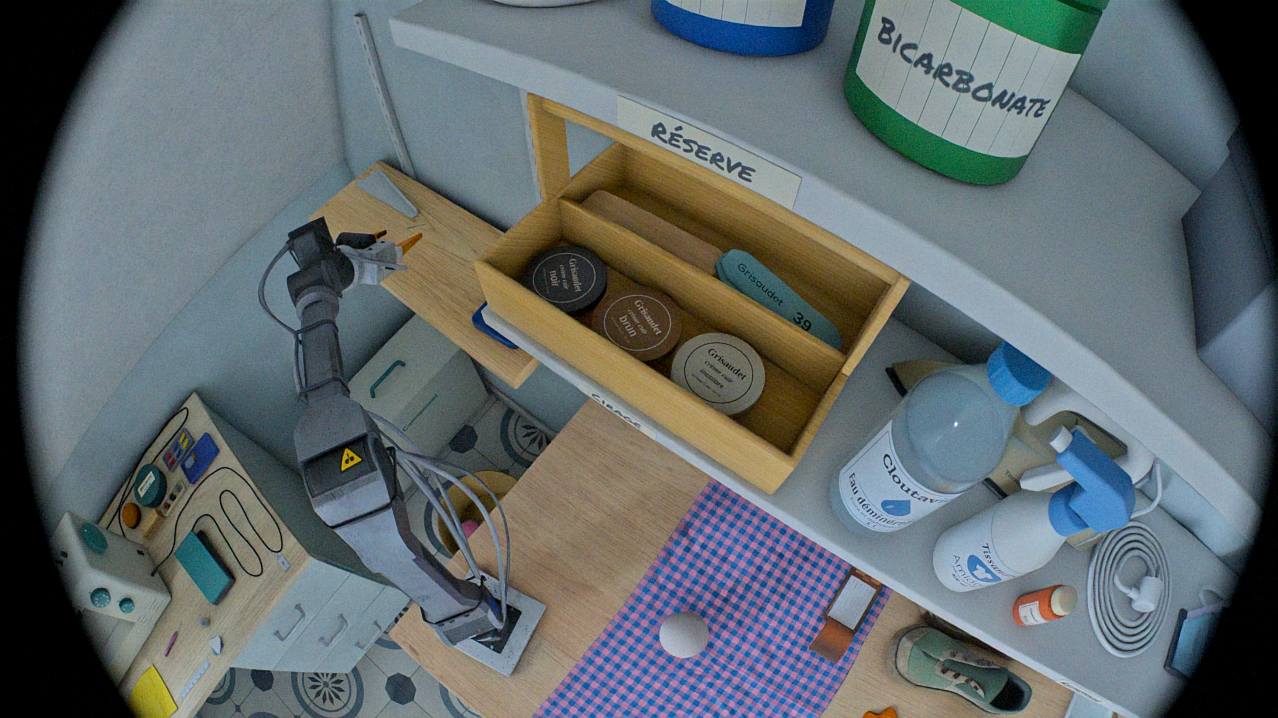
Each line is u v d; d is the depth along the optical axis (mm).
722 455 454
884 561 427
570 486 880
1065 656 365
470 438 1856
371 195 983
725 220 569
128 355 847
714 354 488
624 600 789
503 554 817
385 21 688
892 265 200
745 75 229
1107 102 258
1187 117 214
